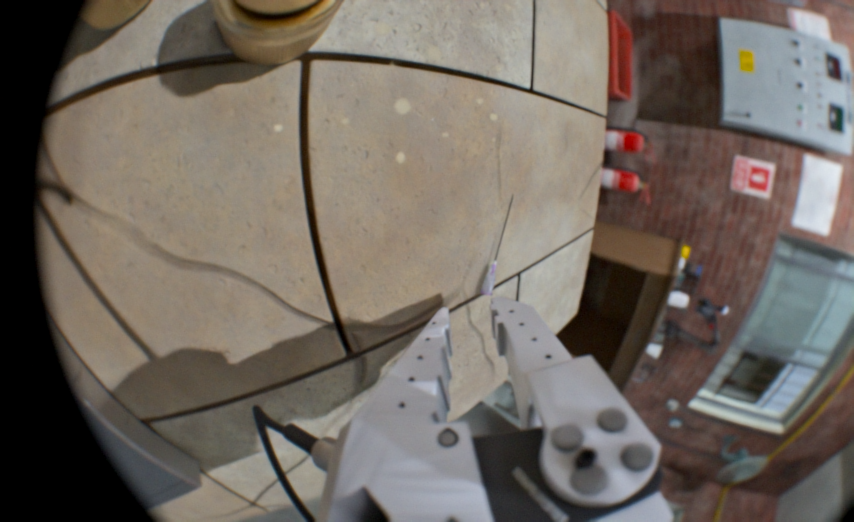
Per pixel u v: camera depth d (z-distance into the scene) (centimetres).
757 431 85.6
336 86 6.6
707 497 89.3
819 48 41.4
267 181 5.7
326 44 5.9
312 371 7.6
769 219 97.3
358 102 7.3
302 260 6.9
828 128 51.5
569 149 18.5
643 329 111.6
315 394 7.5
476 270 13.7
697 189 128.7
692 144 125.8
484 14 10.0
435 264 11.5
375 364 9.8
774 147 88.8
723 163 114.3
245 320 5.4
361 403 9.3
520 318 9.1
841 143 46.5
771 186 94.1
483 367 16.6
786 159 84.2
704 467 115.4
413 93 8.7
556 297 23.1
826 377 53.1
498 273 15.3
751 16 73.9
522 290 17.9
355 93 7.1
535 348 7.3
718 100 107.8
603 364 136.7
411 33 7.9
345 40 6.3
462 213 12.0
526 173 15.1
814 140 59.9
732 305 117.5
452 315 13.0
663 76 127.7
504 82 12.3
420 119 9.3
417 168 9.7
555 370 5.2
